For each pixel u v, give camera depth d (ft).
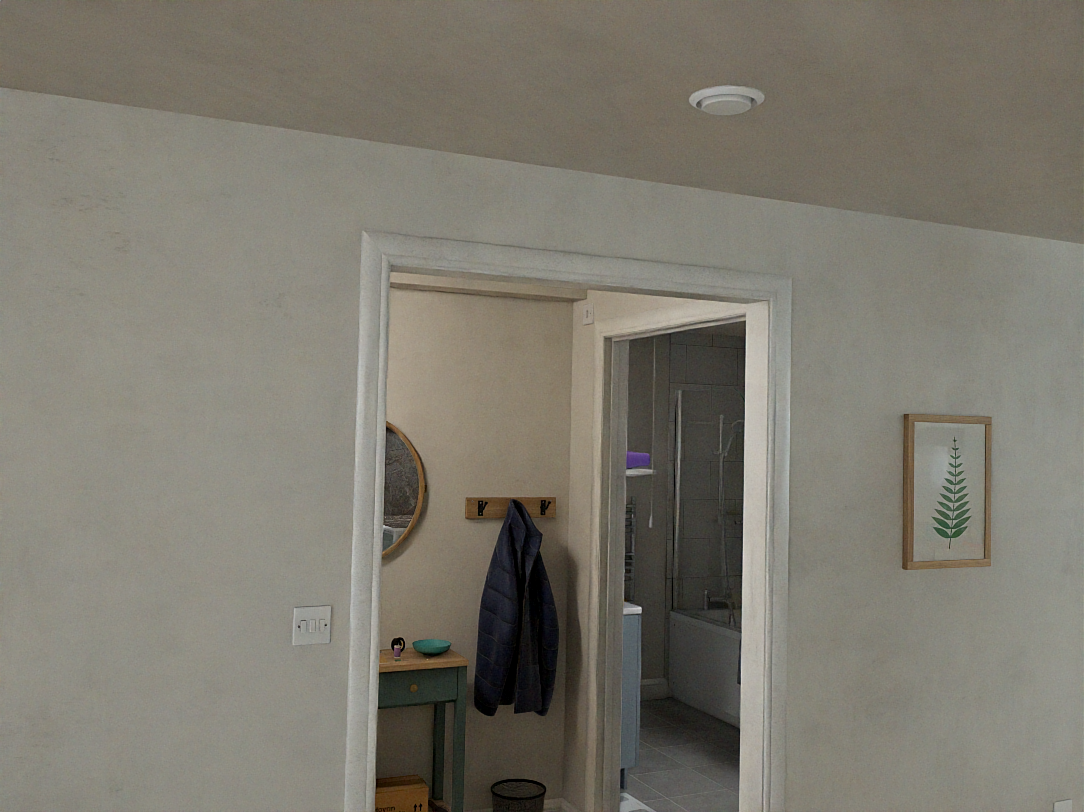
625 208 8.809
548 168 8.509
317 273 7.670
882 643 9.880
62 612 6.879
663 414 21.285
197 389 7.285
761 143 7.707
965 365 10.446
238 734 7.336
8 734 6.724
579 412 13.962
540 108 7.000
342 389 7.725
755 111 6.960
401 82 6.543
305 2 5.352
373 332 7.785
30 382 6.837
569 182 8.588
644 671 20.920
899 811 9.910
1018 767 10.602
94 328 7.012
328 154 7.731
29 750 6.773
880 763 9.827
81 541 6.940
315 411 7.635
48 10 5.531
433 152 8.086
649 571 21.037
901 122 7.127
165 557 7.163
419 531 13.228
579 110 7.024
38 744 6.796
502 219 8.320
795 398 9.522
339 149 7.768
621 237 8.785
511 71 6.300
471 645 13.485
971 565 10.305
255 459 7.441
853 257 9.864
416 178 8.020
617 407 13.347
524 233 8.399
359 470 7.710
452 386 13.475
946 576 10.255
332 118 7.330
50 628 6.846
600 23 5.537
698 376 21.645
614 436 13.316
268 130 7.547
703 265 9.132
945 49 5.792
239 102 7.018
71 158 6.981
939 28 5.502
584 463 13.767
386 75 6.421
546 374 14.058
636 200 8.858
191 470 7.252
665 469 21.268
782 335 9.414
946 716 10.202
